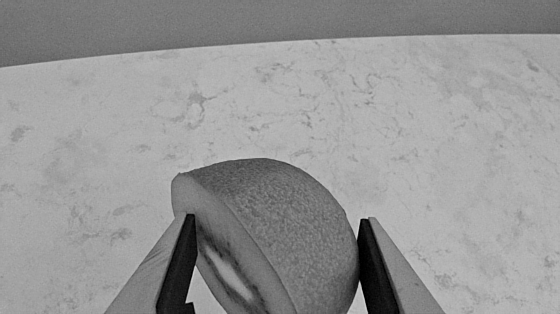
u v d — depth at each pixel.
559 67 0.465
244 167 0.096
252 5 0.441
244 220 0.079
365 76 0.384
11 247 0.231
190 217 0.099
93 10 0.385
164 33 0.436
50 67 0.327
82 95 0.314
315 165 0.309
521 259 0.287
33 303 0.215
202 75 0.349
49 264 0.230
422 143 0.343
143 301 0.071
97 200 0.262
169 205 0.269
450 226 0.295
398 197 0.304
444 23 0.554
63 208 0.254
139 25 0.417
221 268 0.100
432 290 0.262
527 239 0.299
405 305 0.073
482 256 0.283
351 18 0.499
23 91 0.307
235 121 0.323
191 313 0.229
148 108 0.317
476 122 0.372
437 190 0.314
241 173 0.092
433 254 0.278
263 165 0.098
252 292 0.090
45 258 0.232
